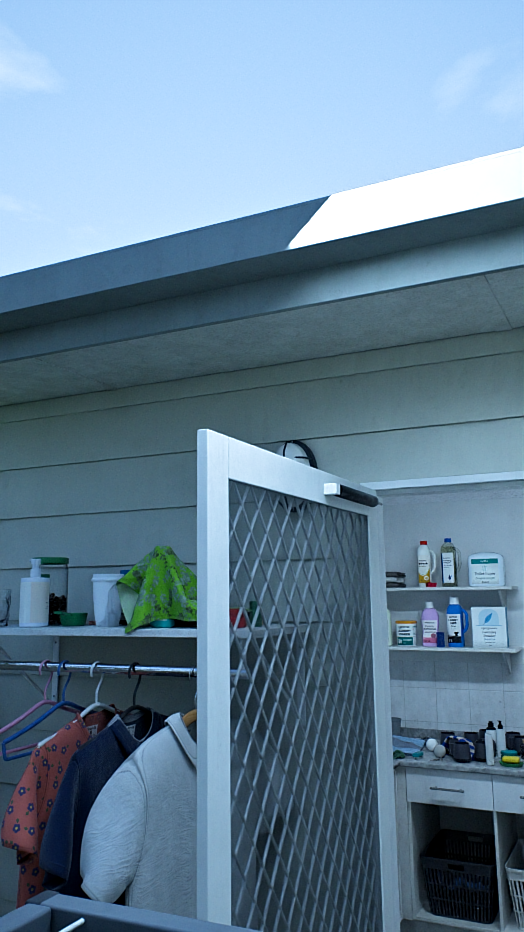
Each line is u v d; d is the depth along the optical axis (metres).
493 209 1.470
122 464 2.433
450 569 4.695
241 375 2.283
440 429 2.006
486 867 3.985
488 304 1.778
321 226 1.603
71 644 2.415
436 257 1.605
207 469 1.241
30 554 2.535
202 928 0.572
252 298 1.785
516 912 3.991
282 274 1.755
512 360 1.951
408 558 4.996
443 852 4.531
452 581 4.682
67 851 1.577
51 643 2.450
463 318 1.879
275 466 1.477
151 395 2.413
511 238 1.542
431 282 1.606
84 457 2.493
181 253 1.750
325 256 1.664
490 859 4.452
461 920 4.030
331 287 1.701
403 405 2.053
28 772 1.697
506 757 4.020
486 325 1.931
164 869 1.613
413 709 4.843
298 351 2.118
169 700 2.236
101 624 2.060
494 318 1.870
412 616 4.931
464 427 1.980
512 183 1.440
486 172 1.465
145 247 1.797
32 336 2.069
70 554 2.463
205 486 1.237
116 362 2.198
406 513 5.044
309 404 2.176
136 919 0.590
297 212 1.633
